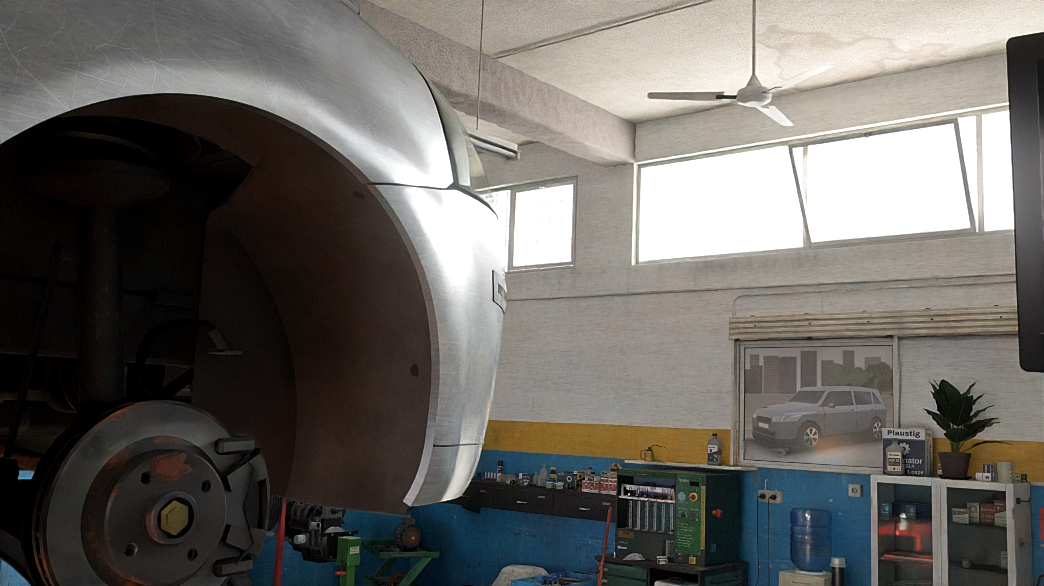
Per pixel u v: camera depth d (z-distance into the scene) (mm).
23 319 1161
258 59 1026
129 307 1264
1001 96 6483
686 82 7292
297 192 1266
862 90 7099
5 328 1145
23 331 1161
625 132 8208
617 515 7248
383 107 1188
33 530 950
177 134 1275
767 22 6161
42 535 938
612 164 8370
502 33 6500
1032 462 6094
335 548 7660
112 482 981
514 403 8806
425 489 1257
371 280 1320
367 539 8997
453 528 9083
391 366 1339
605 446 8126
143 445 1021
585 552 8121
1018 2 5743
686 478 6915
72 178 1101
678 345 7805
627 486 7299
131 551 987
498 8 6107
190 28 970
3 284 1146
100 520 968
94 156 1102
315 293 1397
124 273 1261
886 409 6686
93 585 973
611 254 8332
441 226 1244
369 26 1231
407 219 1180
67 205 1152
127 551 991
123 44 907
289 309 1428
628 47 6658
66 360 1322
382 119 1174
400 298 1289
